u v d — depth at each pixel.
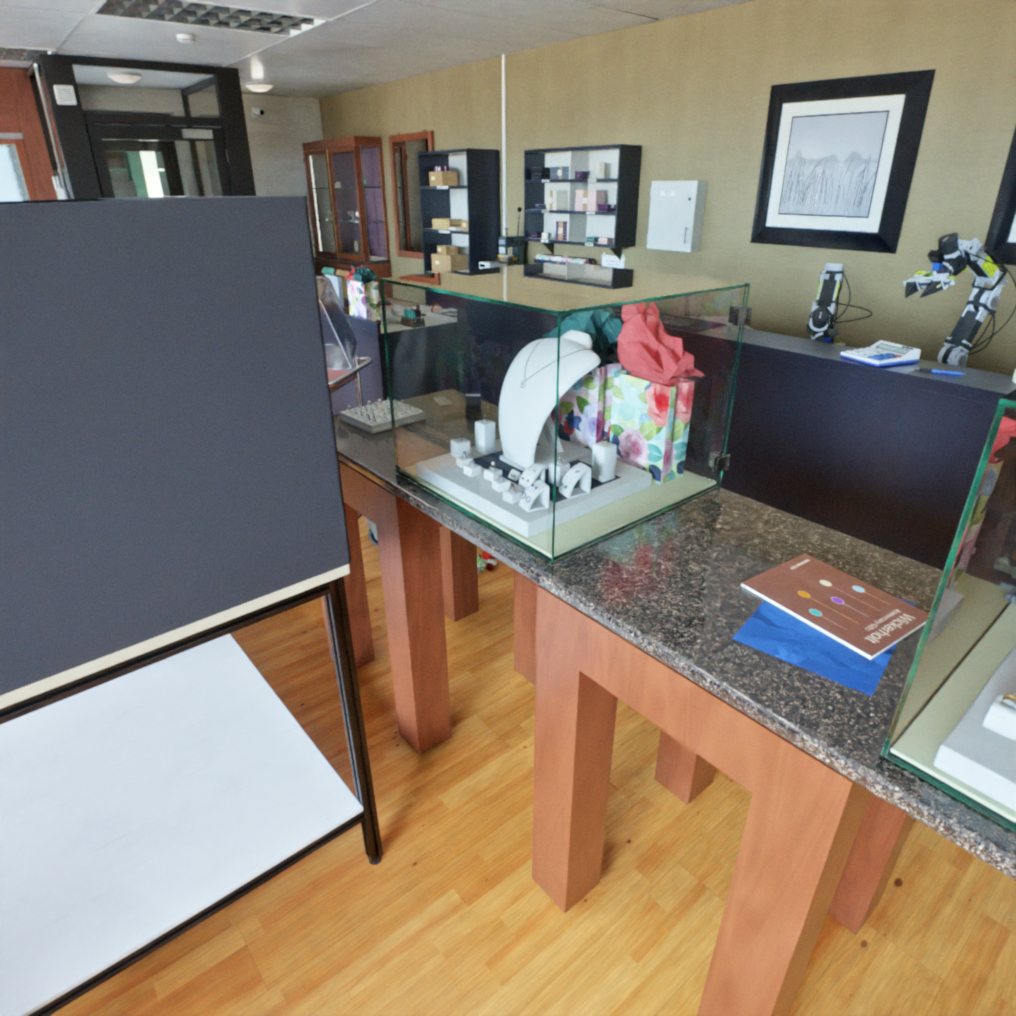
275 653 2.431
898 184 3.076
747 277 3.841
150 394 0.938
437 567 1.753
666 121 3.947
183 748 1.716
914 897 1.569
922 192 3.031
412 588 1.720
